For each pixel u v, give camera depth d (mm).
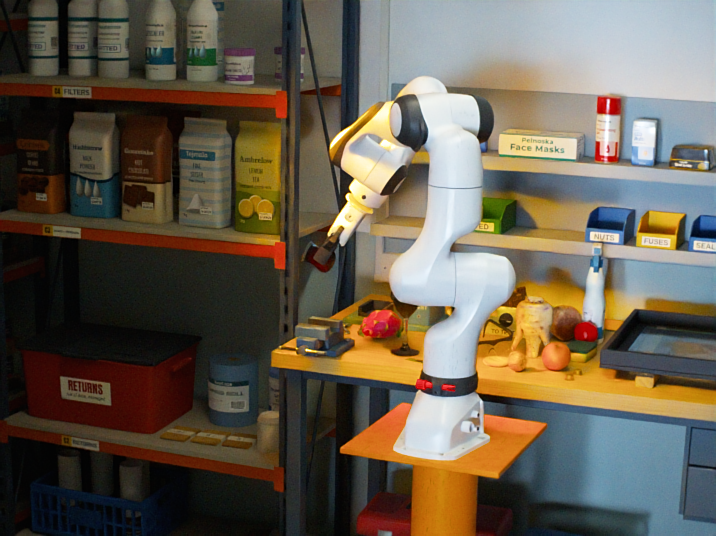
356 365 3440
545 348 3383
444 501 2889
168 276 4421
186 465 3979
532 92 3866
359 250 4162
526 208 3935
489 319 3649
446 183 2776
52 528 4289
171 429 4110
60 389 4154
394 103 2851
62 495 4241
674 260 3630
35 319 4571
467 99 2861
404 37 3989
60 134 4049
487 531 3707
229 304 4358
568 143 3710
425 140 2820
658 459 3939
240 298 4340
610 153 3702
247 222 3823
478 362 3452
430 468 2885
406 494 4254
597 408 3268
